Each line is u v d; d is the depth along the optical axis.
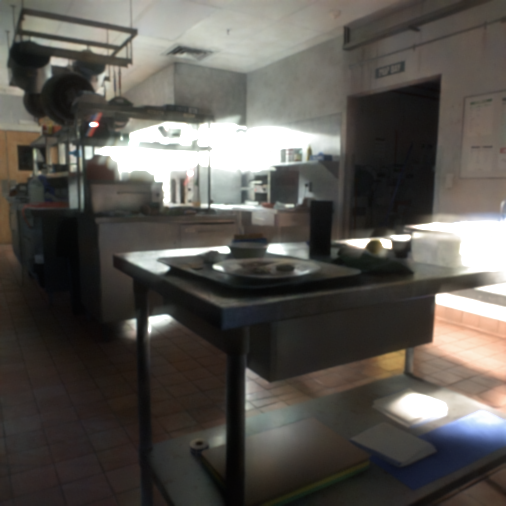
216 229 3.652
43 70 3.917
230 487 0.950
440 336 3.595
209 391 2.571
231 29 4.829
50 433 2.101
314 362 1.026
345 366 2.959
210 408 2.371
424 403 1.817
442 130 3.952
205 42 5.278
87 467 1.849
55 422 2.200
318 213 1.448
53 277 4.232
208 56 5.820
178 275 1.100
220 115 6.526
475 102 3.659
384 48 4.439
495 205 3.588
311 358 1.020
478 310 3.771
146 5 4.221
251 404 2.423
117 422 2.212
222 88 6.488
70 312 4.144
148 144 3.709
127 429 2.150
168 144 3.794
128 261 1.308
